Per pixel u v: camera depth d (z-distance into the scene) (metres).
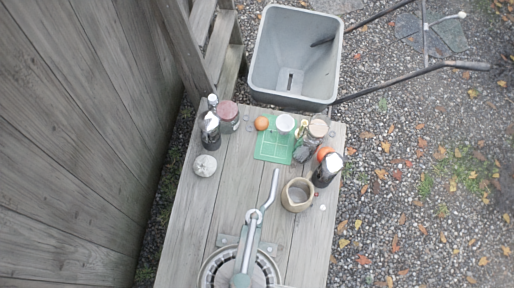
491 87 2.202
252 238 0.707
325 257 1.309
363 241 1.850
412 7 2.390
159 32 1.443
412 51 2.251
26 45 0.662
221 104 1.356
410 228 1.875
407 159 2.010
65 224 0.962
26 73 0.682
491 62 2.268
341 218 1.887
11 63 0.630
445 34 2.313
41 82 0.741
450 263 1.815
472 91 2.171
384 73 2.188
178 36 1.220
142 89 1.391
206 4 1.350
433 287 1.776
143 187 1.643
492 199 1.939
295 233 1.335
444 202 1.930
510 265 1.818
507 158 2.035
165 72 1.640
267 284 1.031
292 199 1.370
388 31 2.298
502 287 1.775
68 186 0.949
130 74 1.241
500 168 2.009
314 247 1.320
